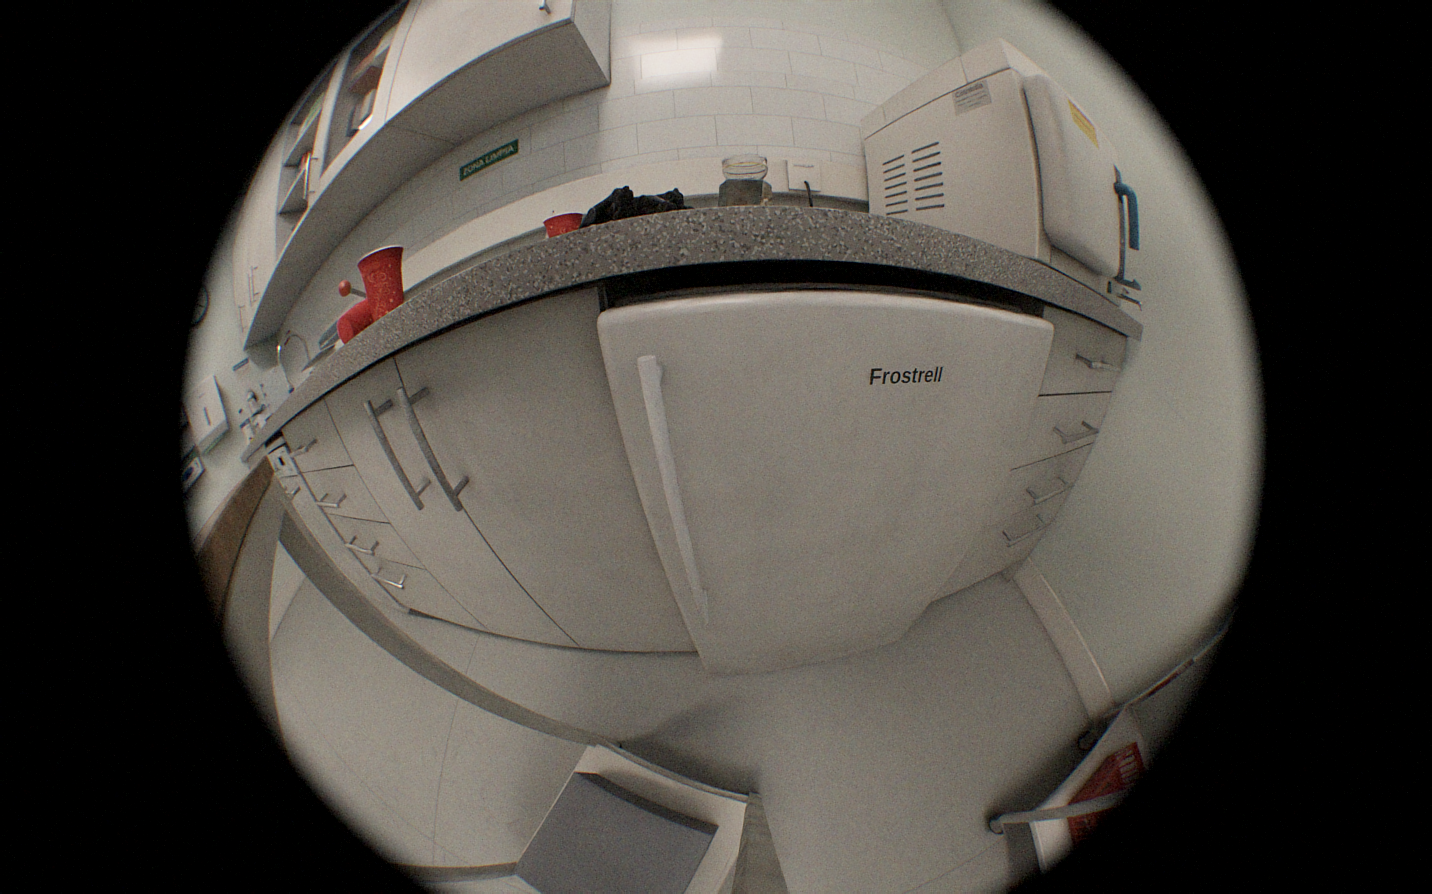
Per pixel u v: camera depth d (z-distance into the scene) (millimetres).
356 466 286
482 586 446
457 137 354
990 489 339
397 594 526
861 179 561
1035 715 282
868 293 214
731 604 405
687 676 647
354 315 188
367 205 337
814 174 553
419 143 271
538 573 415
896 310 212
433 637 616
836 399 250
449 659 567
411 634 591
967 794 201
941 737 373
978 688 444
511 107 352
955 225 348
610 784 288
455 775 239
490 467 307
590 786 249
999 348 229
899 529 351
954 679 497
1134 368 253
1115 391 326
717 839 211
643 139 518
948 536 381
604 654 695
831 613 456
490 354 241
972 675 484
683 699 589
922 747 370
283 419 165
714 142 539
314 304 440
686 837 183
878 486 306
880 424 266
